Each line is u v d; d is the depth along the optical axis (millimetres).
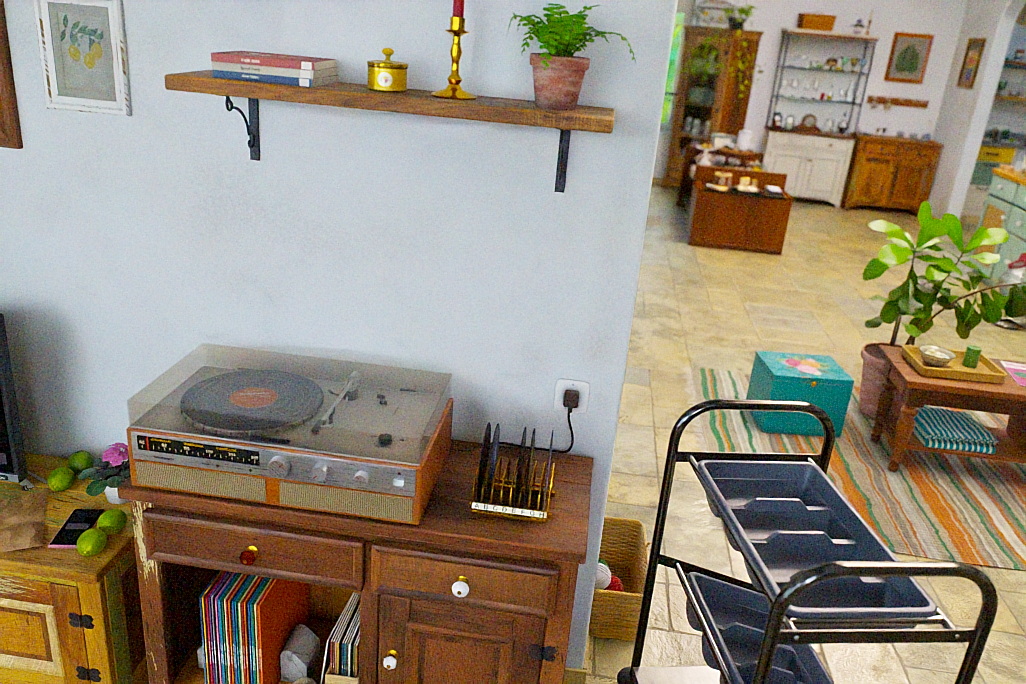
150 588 1859
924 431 3596
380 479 1654
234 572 1784
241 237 1958
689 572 2059
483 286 1930
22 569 1813
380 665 1860
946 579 2945
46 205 1988
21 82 1887
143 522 1763
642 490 3339
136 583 2011
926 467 3715
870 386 4097
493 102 1657
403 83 1676
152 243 1991
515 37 1727
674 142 9392
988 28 8280
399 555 1717
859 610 1428
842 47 9167
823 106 9407
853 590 1571
